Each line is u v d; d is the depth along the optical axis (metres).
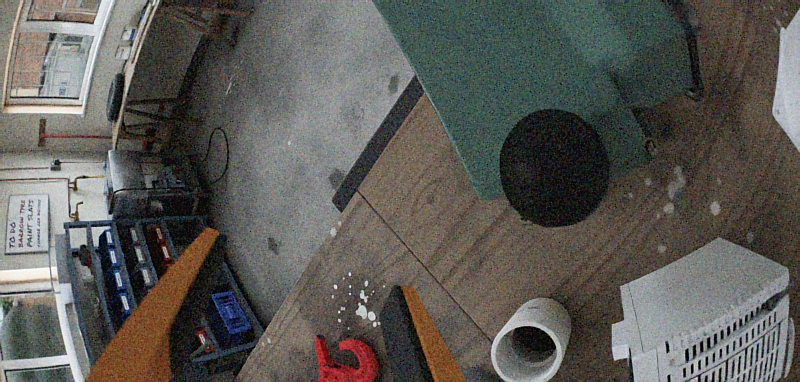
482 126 0.115
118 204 1.765
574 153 0.079
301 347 0.485
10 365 0.752
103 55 1.852
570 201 0.080
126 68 1.931
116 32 1.812
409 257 0.373
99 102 2.097
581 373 0.261
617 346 0.148
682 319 0.120
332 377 0.415
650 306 0.165
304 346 0.481
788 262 0.114
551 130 0.082
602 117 0.091
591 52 0.089
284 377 0.519
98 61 1.848
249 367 0.586
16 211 1.318
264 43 2.011
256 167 2.037
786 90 0.096
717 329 0.091
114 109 1.890
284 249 1.894
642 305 0.175
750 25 0.120
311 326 0.469
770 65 0.113
